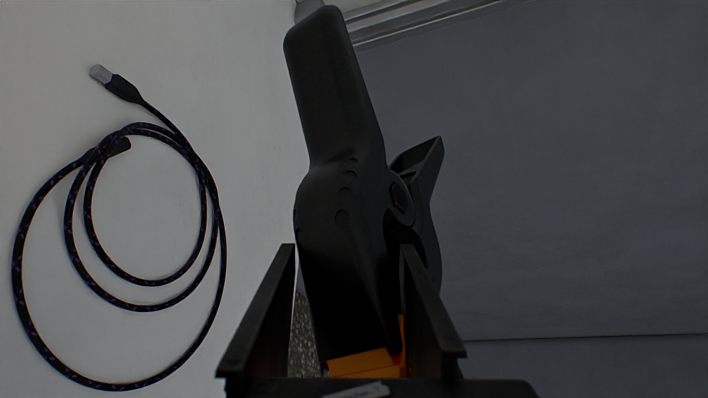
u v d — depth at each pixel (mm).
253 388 84
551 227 1528
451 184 1346
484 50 920
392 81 1009
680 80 953
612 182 1282
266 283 120
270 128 533
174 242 372
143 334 333
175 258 371
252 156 491
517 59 934
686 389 2315
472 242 1664
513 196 1379
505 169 1263
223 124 454
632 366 2446
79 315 291
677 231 1494
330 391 83
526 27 867
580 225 1503
